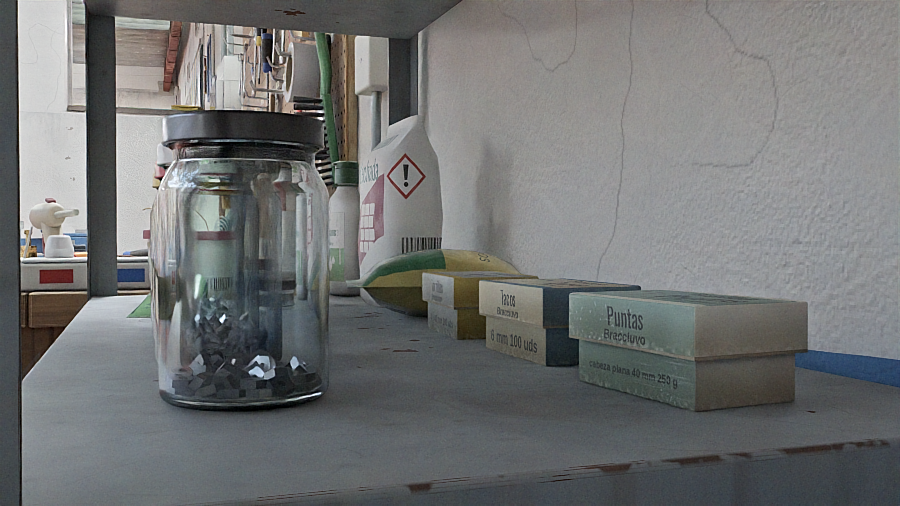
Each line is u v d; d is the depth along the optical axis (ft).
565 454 0.945
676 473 0.923
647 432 1.051
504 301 1.718
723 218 1.868
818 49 1.604
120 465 0.901
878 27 1.475
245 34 9.652
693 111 1.967
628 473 0.904
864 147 1.504
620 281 2.271
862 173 1.508
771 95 1.724
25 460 0.923
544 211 2.697
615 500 0.899
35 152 12.519
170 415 1.152
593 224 2.405
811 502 0.981
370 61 4.238
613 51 2.298
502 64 3.004
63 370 1.542
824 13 1.590
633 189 2.208
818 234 1.607
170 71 26.872
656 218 2.110
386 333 2.124
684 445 0.986
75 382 1.415
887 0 1.457
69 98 12.954
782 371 1.235
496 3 3.051
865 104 1.501
